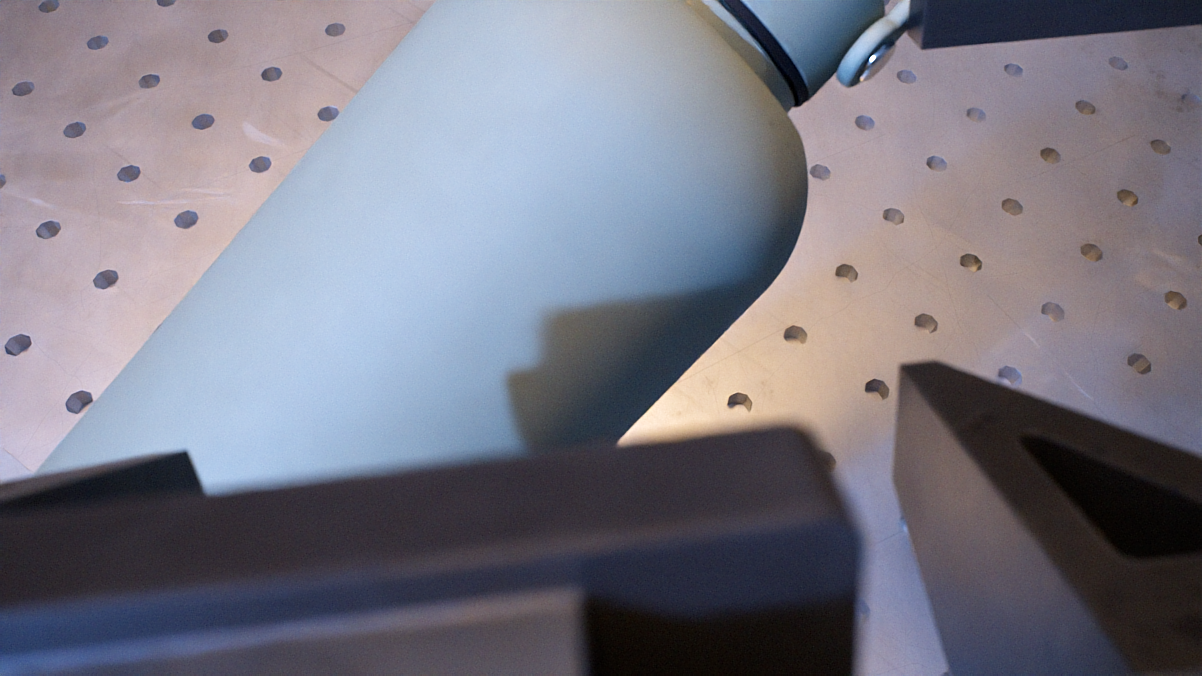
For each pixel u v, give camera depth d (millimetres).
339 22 556
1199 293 483
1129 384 453
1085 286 482
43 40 538
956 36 149
